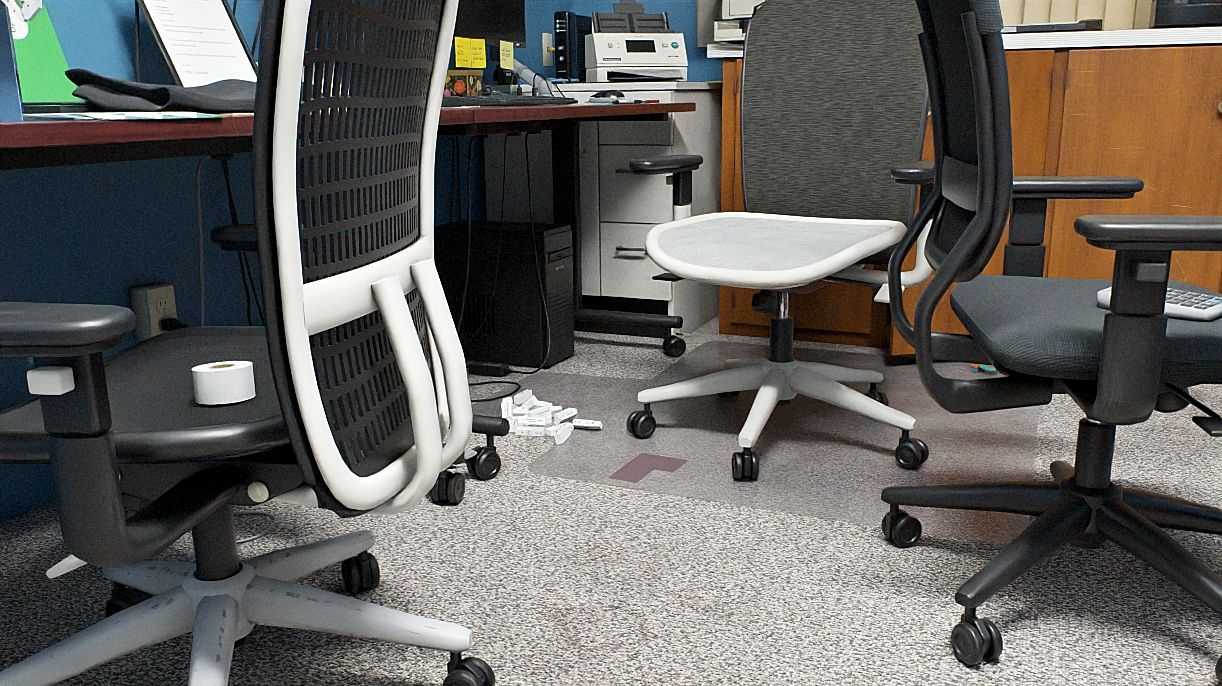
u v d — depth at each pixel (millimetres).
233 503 1165
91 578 1655
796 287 2086
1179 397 1454
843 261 1892
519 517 1874
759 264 1974
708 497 1955
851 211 2348
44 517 1903
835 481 2027
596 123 3078
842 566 1662
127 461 984
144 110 1472
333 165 1007
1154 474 2042
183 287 2229
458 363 1212
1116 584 1589
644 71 3201
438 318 1194
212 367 1168
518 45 2991
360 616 1265
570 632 1468
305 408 976
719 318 3282
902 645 1422
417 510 1912
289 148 908
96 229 2013
